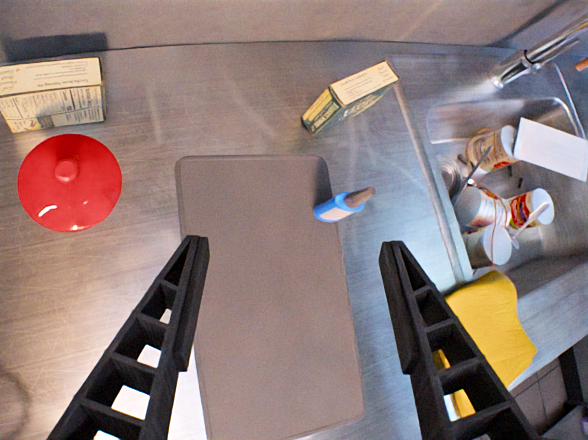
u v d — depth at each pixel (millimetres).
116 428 64
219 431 438
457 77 716
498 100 753
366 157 598
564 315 701
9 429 358
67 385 391
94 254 431
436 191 631
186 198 483
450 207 638
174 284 91
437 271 603
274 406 468
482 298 579
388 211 592
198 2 457
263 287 496
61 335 400
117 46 490
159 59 508
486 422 65
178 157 491
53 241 417
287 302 503
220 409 445
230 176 510
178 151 493
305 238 531
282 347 488
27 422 367
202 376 446
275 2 498
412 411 537
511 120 917
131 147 472
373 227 576
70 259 420
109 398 70
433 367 70
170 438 418
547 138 855
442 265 609
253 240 504
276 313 495
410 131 641
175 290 83
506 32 743
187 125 504
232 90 539
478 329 588
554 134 855
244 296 484
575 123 853
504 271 894
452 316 80
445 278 607
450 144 911
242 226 502
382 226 582
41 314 397
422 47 702
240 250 495
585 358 1796
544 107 877
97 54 478
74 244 425
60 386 389
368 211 579
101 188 330
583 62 905
